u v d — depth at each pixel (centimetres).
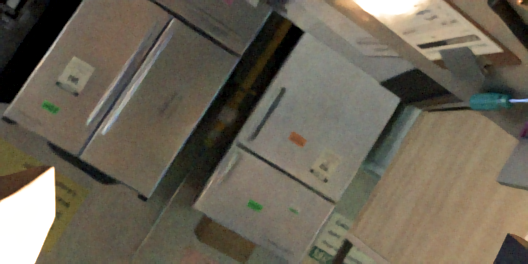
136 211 418.0
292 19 162.4
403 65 142.7
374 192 177.8
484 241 107.3
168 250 425.2
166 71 341.2
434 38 86.2
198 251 431.0
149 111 339.4
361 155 380.9
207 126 429.6
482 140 133.2
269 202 365.5
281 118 365.6
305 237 372.7
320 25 151.7
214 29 347.9
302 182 378.4
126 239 416.8
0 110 390.9
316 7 137.2
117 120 334.7
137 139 338.2
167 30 340.5
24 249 8.2
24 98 320.6
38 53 356.2
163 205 423.1
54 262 403.9
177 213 426.0
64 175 403.8
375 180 467.2
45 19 332.3
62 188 403.2
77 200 406.3
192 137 427.0
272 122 364.1
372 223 164.9
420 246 129.5
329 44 164.9
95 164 332.3
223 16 349.0
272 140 364.6
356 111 378.9
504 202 109.1
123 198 415.2
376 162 402.6
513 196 107.5
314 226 374.0
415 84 150.8
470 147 136.7
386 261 139.7
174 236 426.0
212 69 348.5
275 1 154.9
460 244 114.4
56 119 325.6
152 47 342.9
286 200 368.4
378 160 401.8
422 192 146.3
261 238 364.9
